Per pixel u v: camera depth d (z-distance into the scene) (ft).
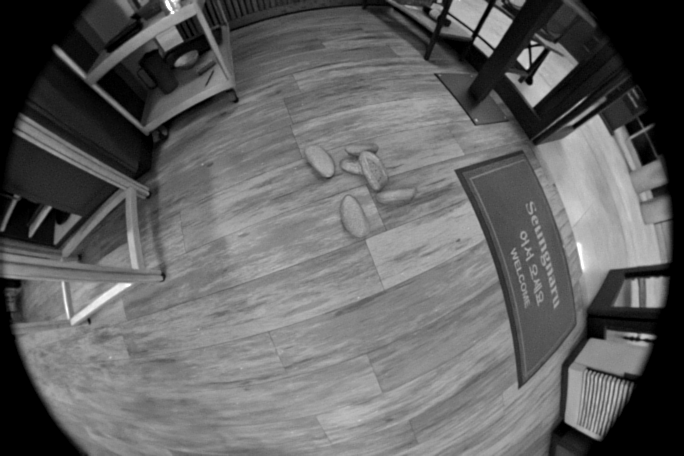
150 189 2.272
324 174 2.182
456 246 2.161
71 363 1.511
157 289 2.000
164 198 2.242
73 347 1.614
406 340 1.954
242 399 1.771
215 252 2.114
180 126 2.492
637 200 2.650
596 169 2.638
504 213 2.226
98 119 1.191
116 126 1.531
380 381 1.858
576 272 2.081
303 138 2.406
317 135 2.416
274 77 2.667
